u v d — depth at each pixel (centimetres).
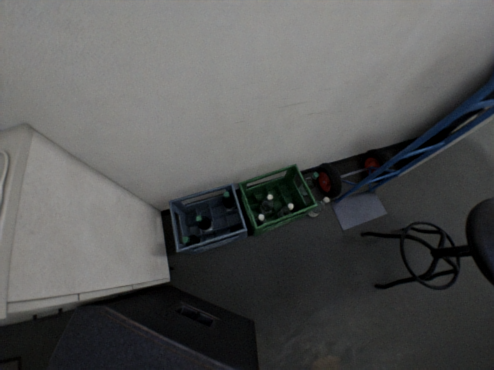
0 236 30.1
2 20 24.5
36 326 94.4
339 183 109.5
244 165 97.9
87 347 48.4
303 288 107.3
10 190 34.0
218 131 67.9
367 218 124.2
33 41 28.9
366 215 125.0
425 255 115.0
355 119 90.1
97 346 48.7
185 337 55.2
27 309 31.1
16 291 30.1
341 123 89.5
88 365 46.6
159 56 39.4
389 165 77.1
